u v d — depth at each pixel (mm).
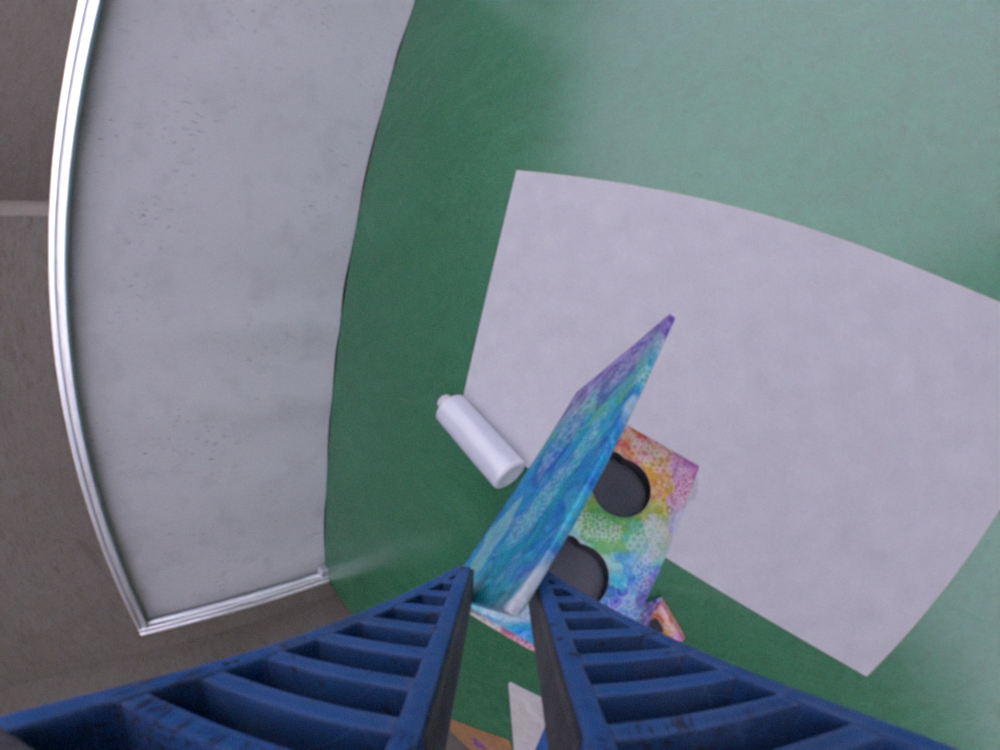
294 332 834
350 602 1051
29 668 570
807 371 313
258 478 891
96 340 530
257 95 572
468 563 137
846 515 286
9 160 1260
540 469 146
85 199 435
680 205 385
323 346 903
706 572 390
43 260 481
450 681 51
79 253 461
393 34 681
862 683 249
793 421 325
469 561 138
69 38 1210
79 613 682
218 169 590
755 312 345
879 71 211
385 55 698
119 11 334
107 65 365
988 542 182
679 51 347
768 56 282
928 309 225
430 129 647
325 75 637
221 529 857
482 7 537
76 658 681
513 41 504
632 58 388
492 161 557
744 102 314
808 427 315
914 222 223
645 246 419
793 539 323
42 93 1246
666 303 410
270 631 1152
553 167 488
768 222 324
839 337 289
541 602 82
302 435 948
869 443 272
